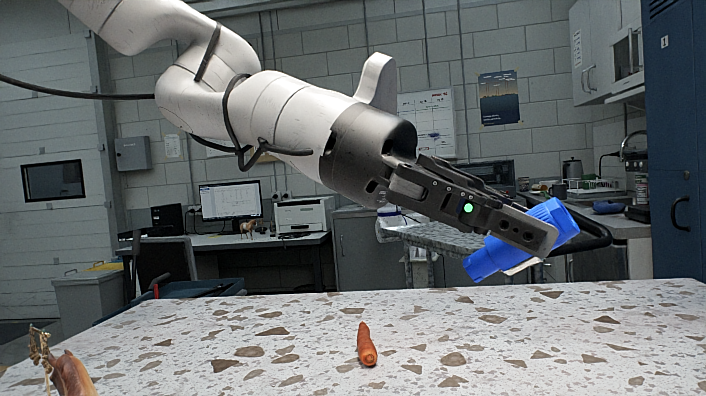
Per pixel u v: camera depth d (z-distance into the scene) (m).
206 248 3.343
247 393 0.612
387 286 3.314
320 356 0.714
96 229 4.292
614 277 1.677
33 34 4.312
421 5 3.701
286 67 3.927
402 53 3.755
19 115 4.337
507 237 0.290
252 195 3.864
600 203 2.006
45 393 0.666
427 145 3.744
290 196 3.963
